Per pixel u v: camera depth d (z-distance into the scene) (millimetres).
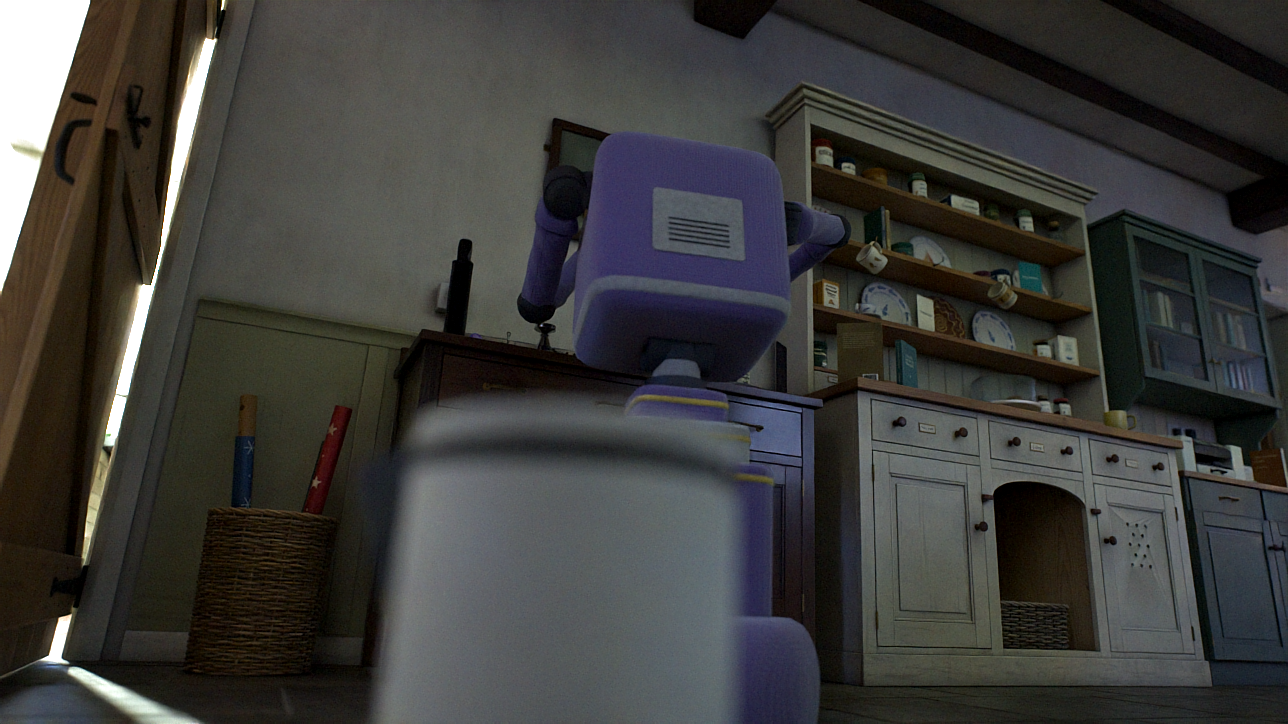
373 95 2623
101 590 1980
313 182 2471
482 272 2634
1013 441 2733
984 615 2530
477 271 2627
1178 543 3020
